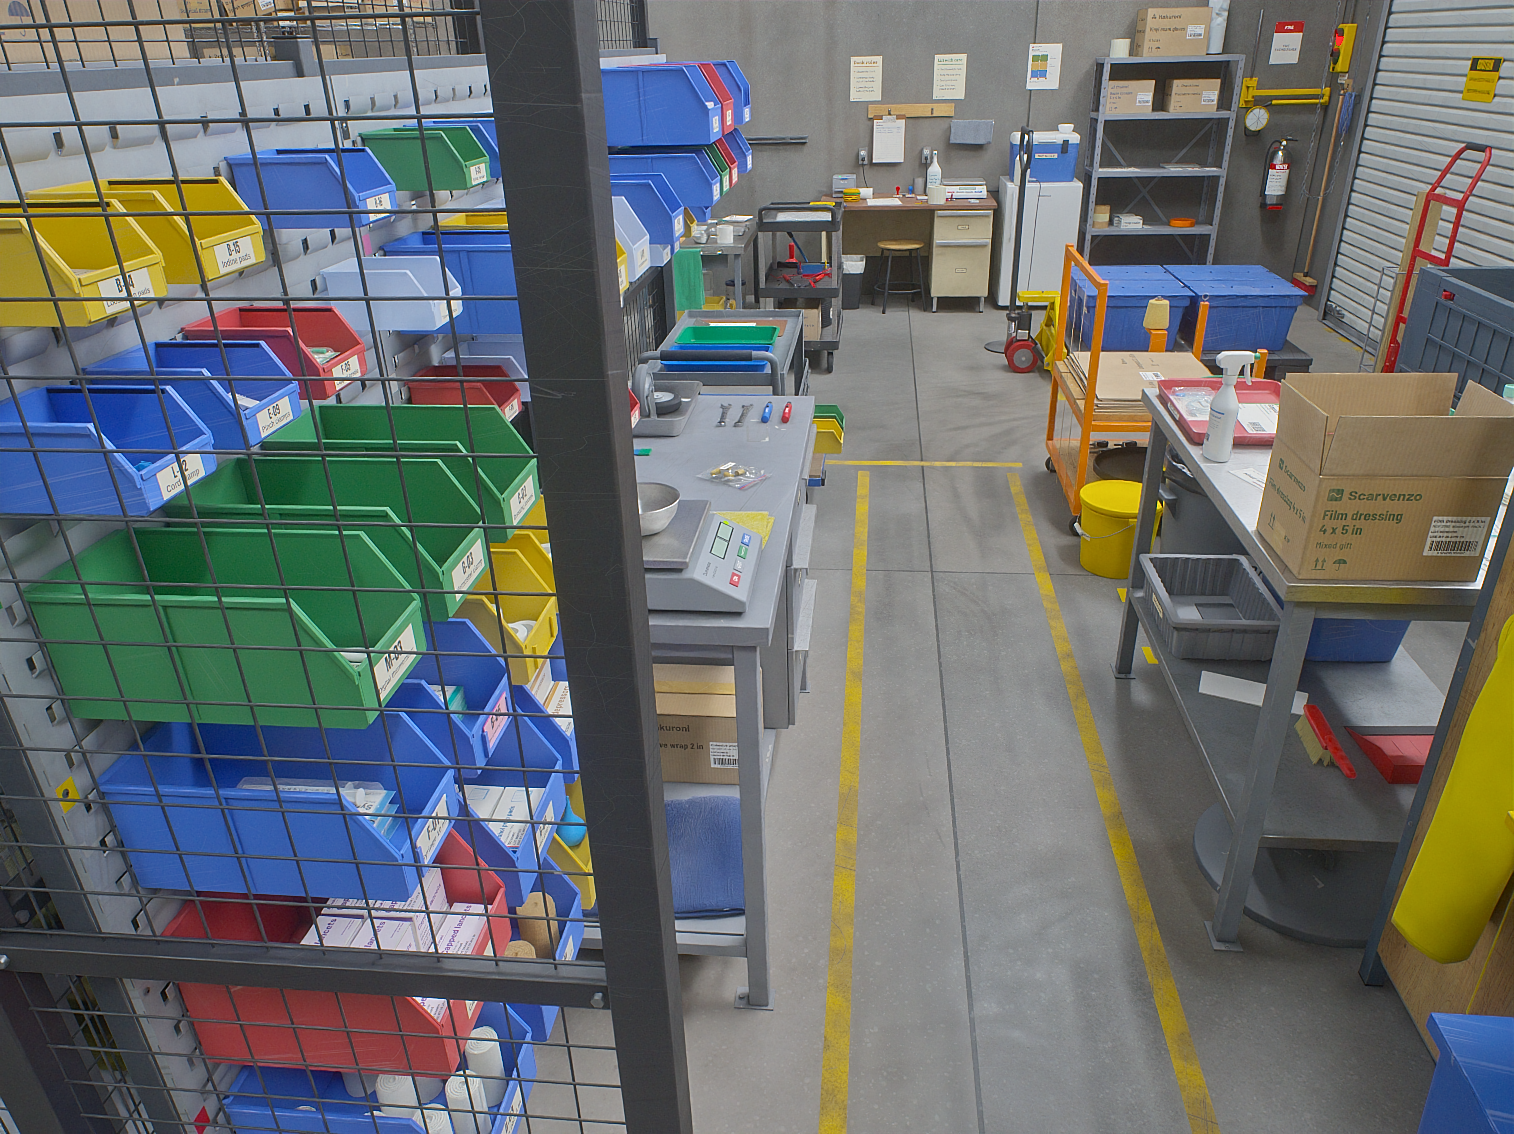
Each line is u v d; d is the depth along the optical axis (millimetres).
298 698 902
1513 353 3651
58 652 905
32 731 905
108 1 1254
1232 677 2612
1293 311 5506
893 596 3676
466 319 1541
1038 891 2392
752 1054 2024
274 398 995
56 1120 1016
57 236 832
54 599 875
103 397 892
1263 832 2111
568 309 604
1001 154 7497
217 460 1151
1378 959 2100
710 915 2120
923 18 7159
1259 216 7516
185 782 1088
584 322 606
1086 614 3529
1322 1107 1896
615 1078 1985
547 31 539
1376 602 1824
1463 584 1807
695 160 2666
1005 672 3219
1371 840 2083
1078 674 3199
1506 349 3683
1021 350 6009
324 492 1171
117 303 789
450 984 891
